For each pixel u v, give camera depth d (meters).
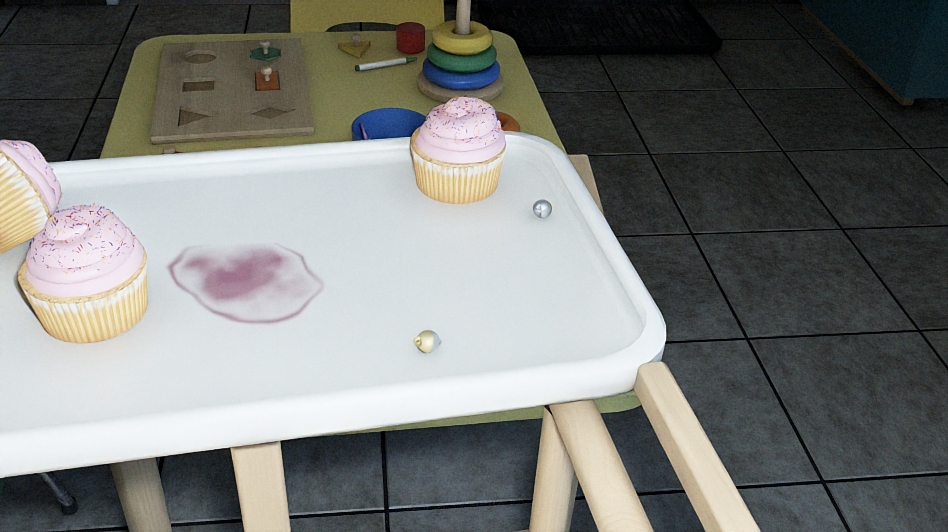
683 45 2.593
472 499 1.333
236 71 1.251
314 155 0.626
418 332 0.498
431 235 0.570
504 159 0.648
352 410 0.442
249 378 0.464
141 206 0.582
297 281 0.528
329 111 1.194
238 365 0.471
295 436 0.445
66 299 0.457
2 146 0.521
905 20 2.351
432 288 0.528
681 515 1.326
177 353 0.477
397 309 0.512
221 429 0.431
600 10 2.835
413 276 0.537
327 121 1.173
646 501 1.344
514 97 1.248
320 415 0.439
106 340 0.482
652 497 1.350
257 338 0.488
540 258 0.556
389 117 1.004
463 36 1.199
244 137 1.127
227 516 1.292
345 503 1.318
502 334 0.499
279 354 0.479
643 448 1.425
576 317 0.513
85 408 0.443
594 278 0.542
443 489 1.345
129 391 0.454
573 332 0.503
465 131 0.575
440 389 0.449
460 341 0.493
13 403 0.444
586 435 0.463
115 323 0.479
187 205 0.585
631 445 1.429
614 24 2.751
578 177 0.610
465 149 0.577
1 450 0.410
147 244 0.551
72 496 1.289
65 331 0.473
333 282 0.529
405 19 1.773
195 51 1.299
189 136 1.111
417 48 1.342
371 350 0.485
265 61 1.279
